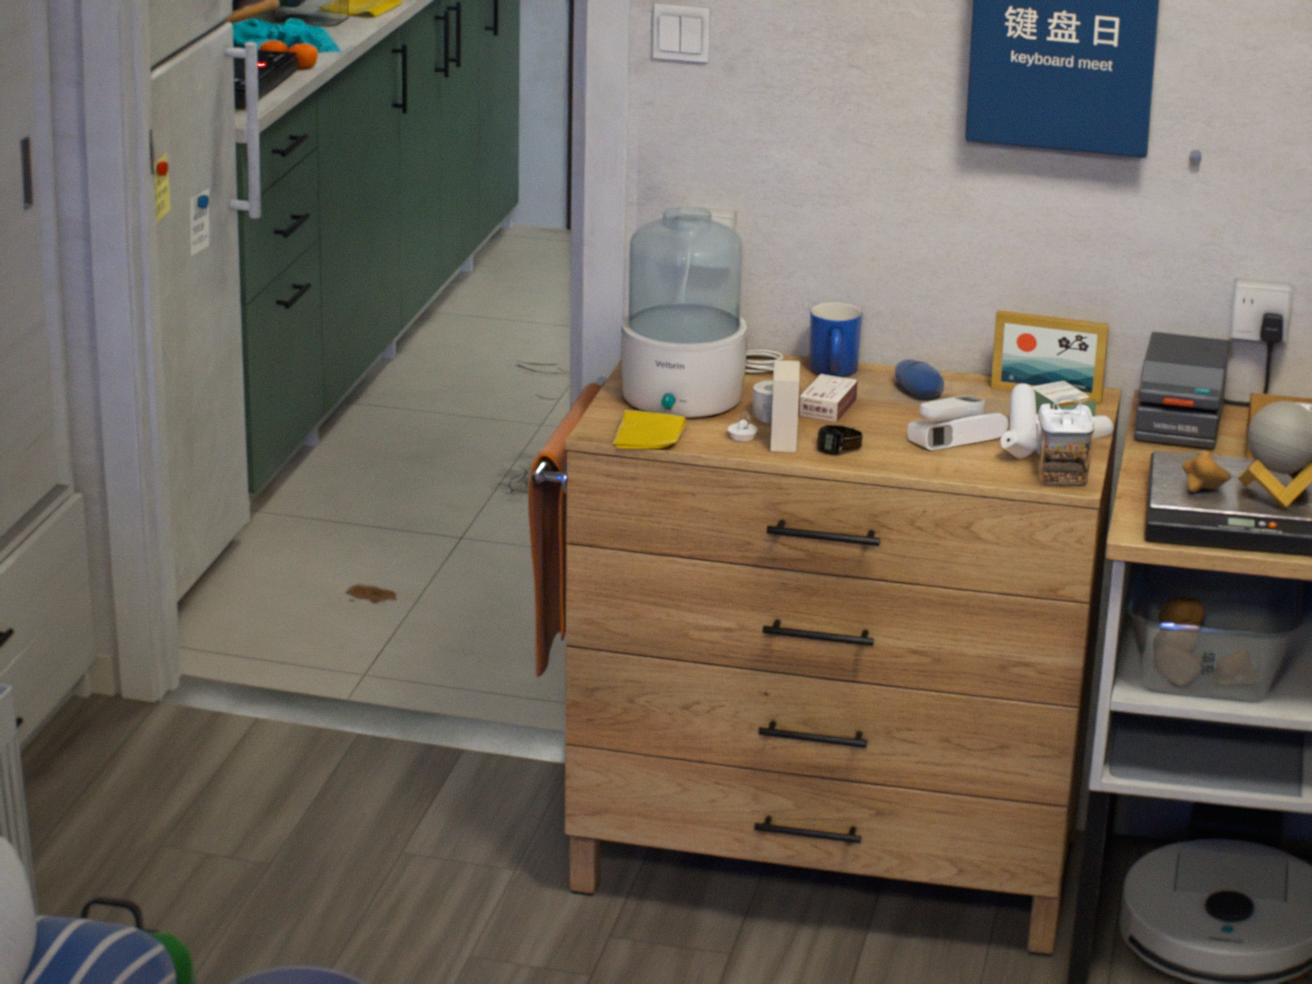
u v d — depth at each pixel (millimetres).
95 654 4597
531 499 3904
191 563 4940
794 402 3747
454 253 6528
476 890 4096
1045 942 3949
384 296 6011
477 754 4497
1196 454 3712
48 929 3110
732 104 4026
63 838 4173
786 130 4022
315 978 3423
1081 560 3689
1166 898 3970
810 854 3944
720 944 3977
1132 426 3894
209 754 4455
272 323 5305
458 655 4833
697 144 4059
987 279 4035
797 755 3890
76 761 4407
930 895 4119
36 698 4359
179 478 4844
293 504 5420
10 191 4186
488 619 4972
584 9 4059
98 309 4364
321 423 5811
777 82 3999
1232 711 3607
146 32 4286
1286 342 3968
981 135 3900
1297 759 3734
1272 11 3803
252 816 4273
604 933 3995
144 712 4580
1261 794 3642
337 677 4735
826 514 3747
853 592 3780
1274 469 3537
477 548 5258
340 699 4657
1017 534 3696
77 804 4275
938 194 4005
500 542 5287
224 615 4943
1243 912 3911
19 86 4177
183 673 4722
